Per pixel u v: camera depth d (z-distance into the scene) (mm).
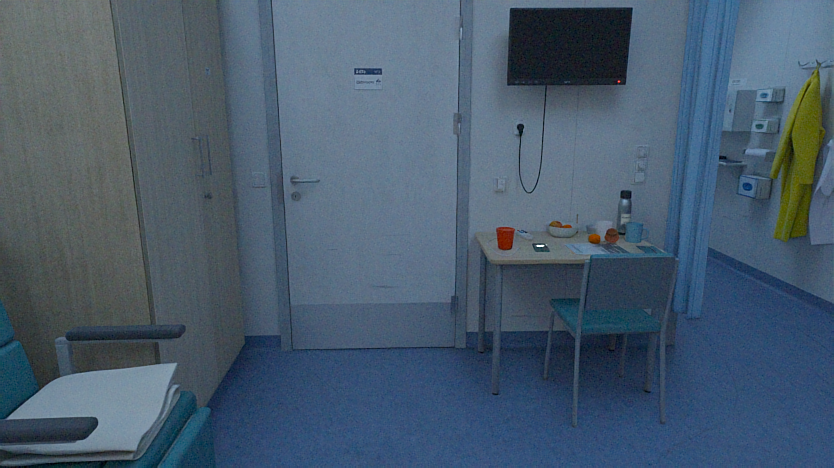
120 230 2019
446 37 3047
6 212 1989
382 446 2490
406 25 3025
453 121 3152
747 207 4893
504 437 2555
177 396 1920
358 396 2910
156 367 1878
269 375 3137
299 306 3379
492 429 2617
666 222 3351
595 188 3286
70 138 1937
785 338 3631
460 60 3073
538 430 2610
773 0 4562
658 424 2663
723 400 2880
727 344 3538
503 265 2759
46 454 1541
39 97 1903
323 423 2668
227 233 2988
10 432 1365
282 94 3085
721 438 2558
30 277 2047
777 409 2801
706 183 2938
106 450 1547
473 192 3265
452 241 3320
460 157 3198
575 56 2939
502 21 3048
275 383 3048
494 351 2863
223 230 2921
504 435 2571
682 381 3070
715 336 3656
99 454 1569
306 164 3180
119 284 2066
